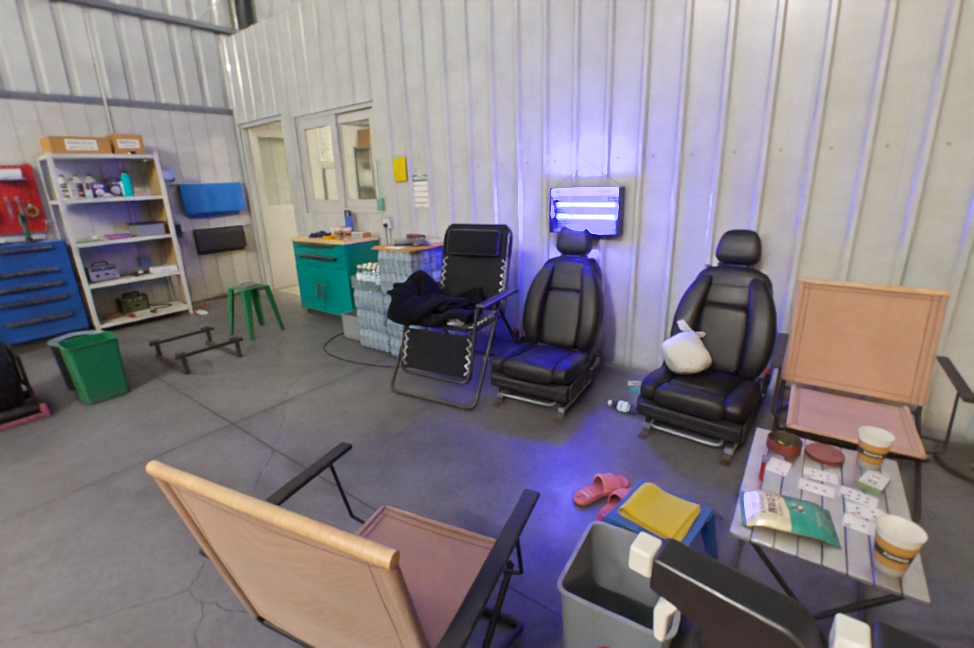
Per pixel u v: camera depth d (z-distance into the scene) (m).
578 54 2.785
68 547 1.657
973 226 1.942
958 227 1.985
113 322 4.334
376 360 3.432
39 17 3.904
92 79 4.291
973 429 2.118
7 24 3.746
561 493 1.902
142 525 1.770
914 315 1.879
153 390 3.017
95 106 4.289
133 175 4.638
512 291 2.862
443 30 3.317
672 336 2.523
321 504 1.877
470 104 3.355
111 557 1.610
